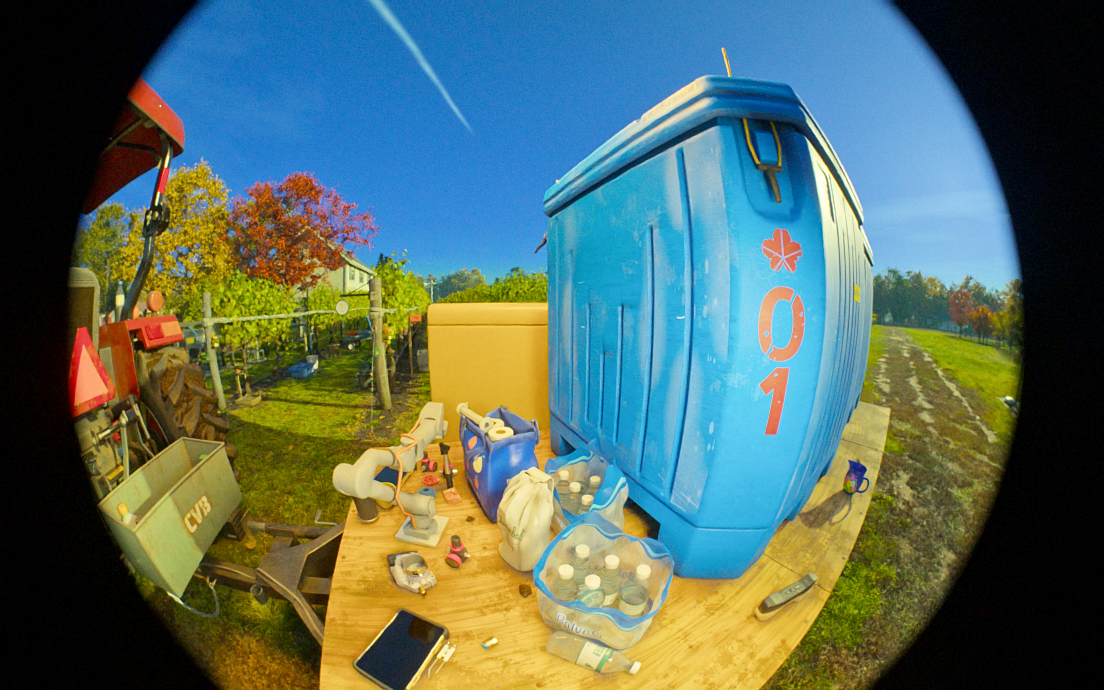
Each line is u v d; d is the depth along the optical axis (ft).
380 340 10.097
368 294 9.765
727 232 1.491
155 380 1.501
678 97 1.549
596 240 2.916
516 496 2.126
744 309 1.477
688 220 1.814
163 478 0.922
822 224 1.185
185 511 0.847
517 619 1.532
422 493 3.054
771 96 1.103
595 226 2.910
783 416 1.411
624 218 2.448
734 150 1.345
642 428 2.391
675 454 2.019
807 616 0.859
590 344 3.236
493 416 3.874
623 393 2.632
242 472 4.268
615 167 2.453
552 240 3.956
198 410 2.240
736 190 1.393
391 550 2.102
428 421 2.963
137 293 1.177
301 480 4.963
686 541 1.789
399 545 2.199
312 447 6.633
